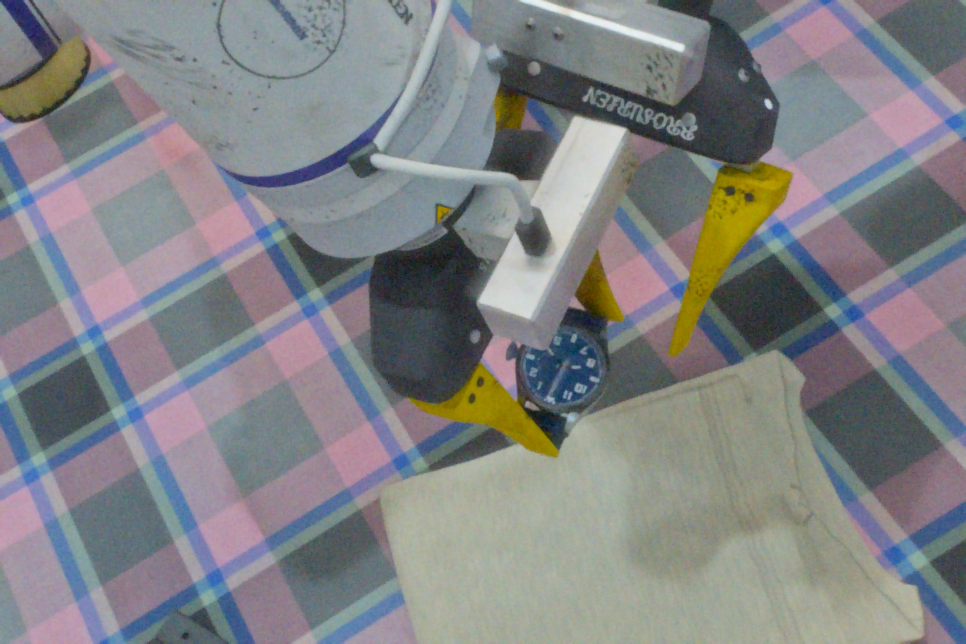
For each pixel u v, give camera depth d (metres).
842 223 0.850
